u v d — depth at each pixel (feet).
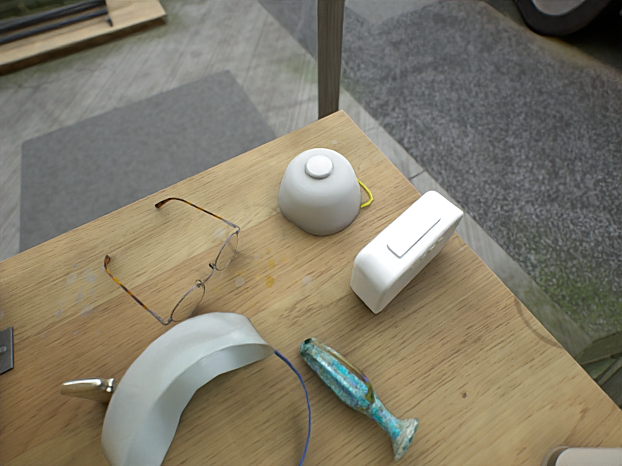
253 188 1.486
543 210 4.527
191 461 0.940
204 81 6.502
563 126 5.414
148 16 7.567
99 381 0.873
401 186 1.459
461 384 1.020
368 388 0.937
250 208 1.425
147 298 1.216
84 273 1.284
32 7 8.117
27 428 1.001
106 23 7.461
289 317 1.157
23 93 6.523
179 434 0.977
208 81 6.497
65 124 5.945
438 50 6.780
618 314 3.720
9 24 7.028
